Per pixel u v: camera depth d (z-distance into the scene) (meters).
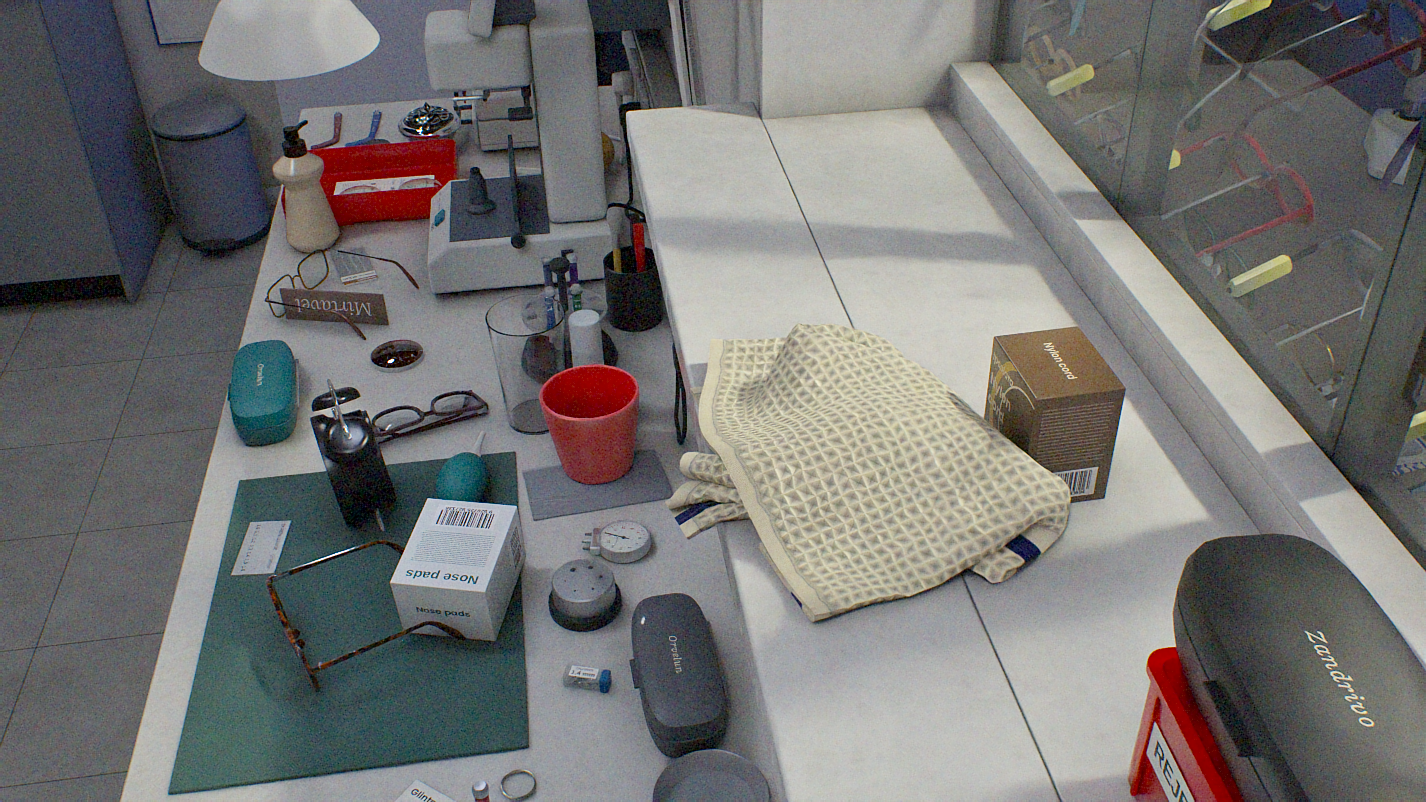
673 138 1.130
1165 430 0.782
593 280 1.784
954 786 0.577
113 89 3.507
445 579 1.207
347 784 1.113
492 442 1.497
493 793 1.103
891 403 0.726
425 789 1.105
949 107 1.169
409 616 1.234
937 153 1.095
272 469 1.465
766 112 1.156
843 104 1.163
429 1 3.535
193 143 3.545
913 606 0.667
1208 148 4.159
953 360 0.846
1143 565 0.688
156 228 3.763
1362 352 0.669
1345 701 0.457
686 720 1.104
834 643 0.647
